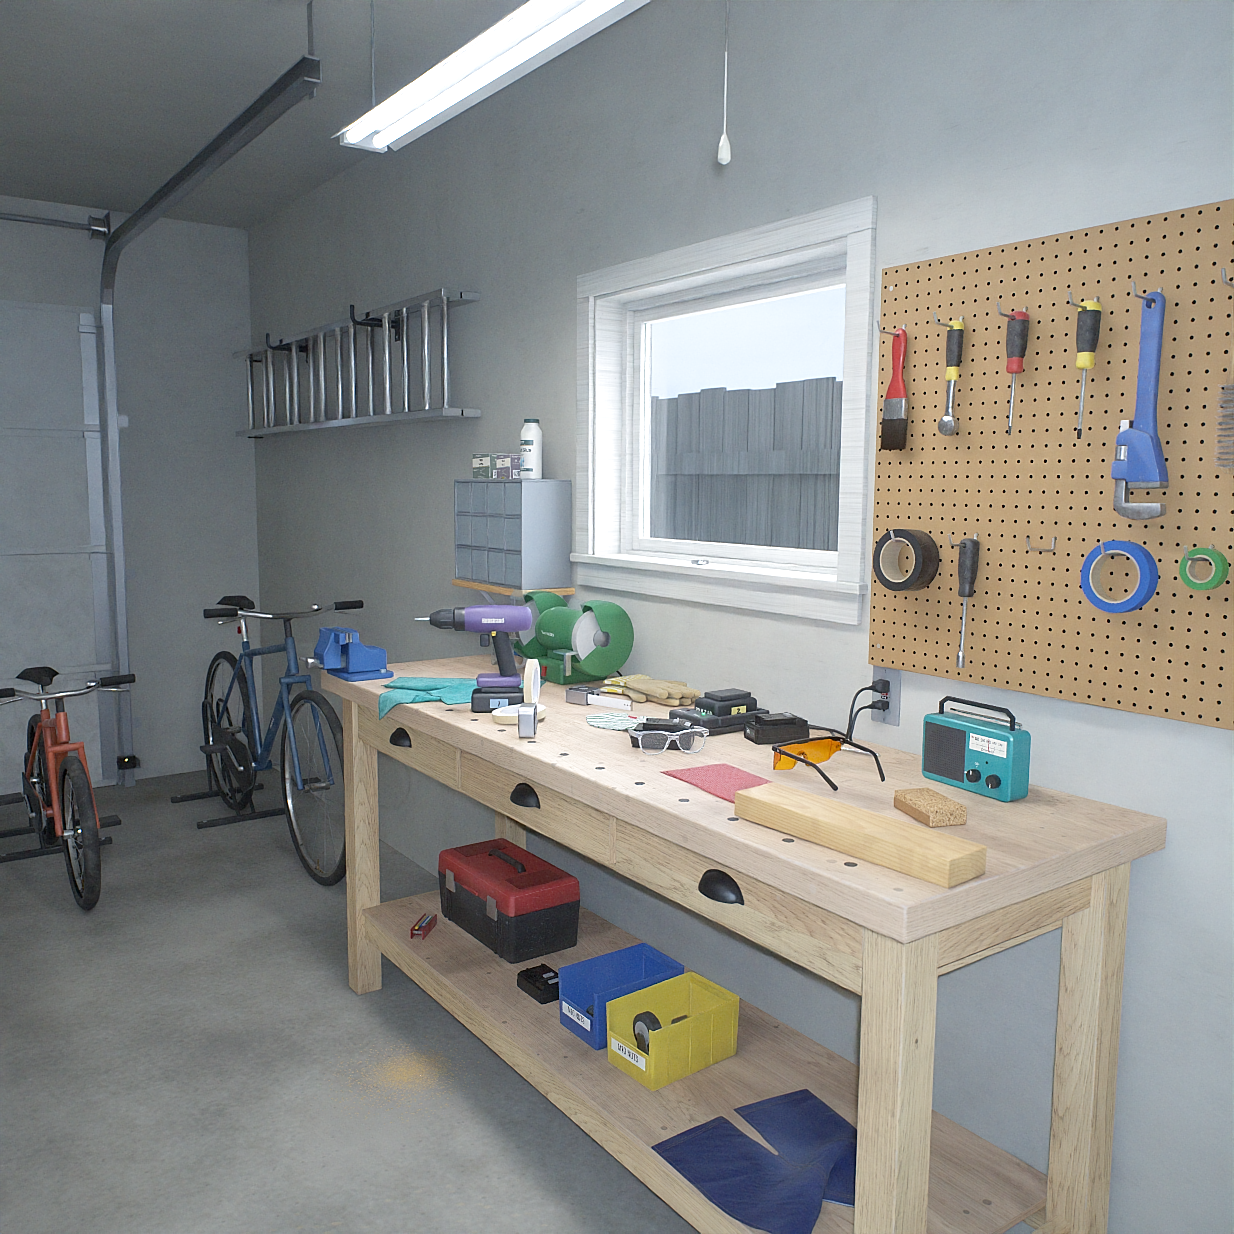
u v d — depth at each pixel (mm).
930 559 1952
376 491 4104
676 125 2544
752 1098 2063
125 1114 2416
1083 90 1724
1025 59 1803
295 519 4860
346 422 3934
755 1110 2018
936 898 1357
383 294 3942
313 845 4205
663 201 2600
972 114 1892
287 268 4743
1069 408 1753
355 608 4091
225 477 5210
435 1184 2183
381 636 4151
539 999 2425
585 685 2745
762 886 1617
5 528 4649
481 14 2761
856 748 2111
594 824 1980
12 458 4638
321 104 3431
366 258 4045
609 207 2780
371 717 2810
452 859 2849
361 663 2822
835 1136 1937
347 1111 2434
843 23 2115
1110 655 1722
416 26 2837
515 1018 2363
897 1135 1417
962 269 1902
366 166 3994
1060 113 1759
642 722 2165
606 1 1644
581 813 2014
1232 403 1506
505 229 3210
